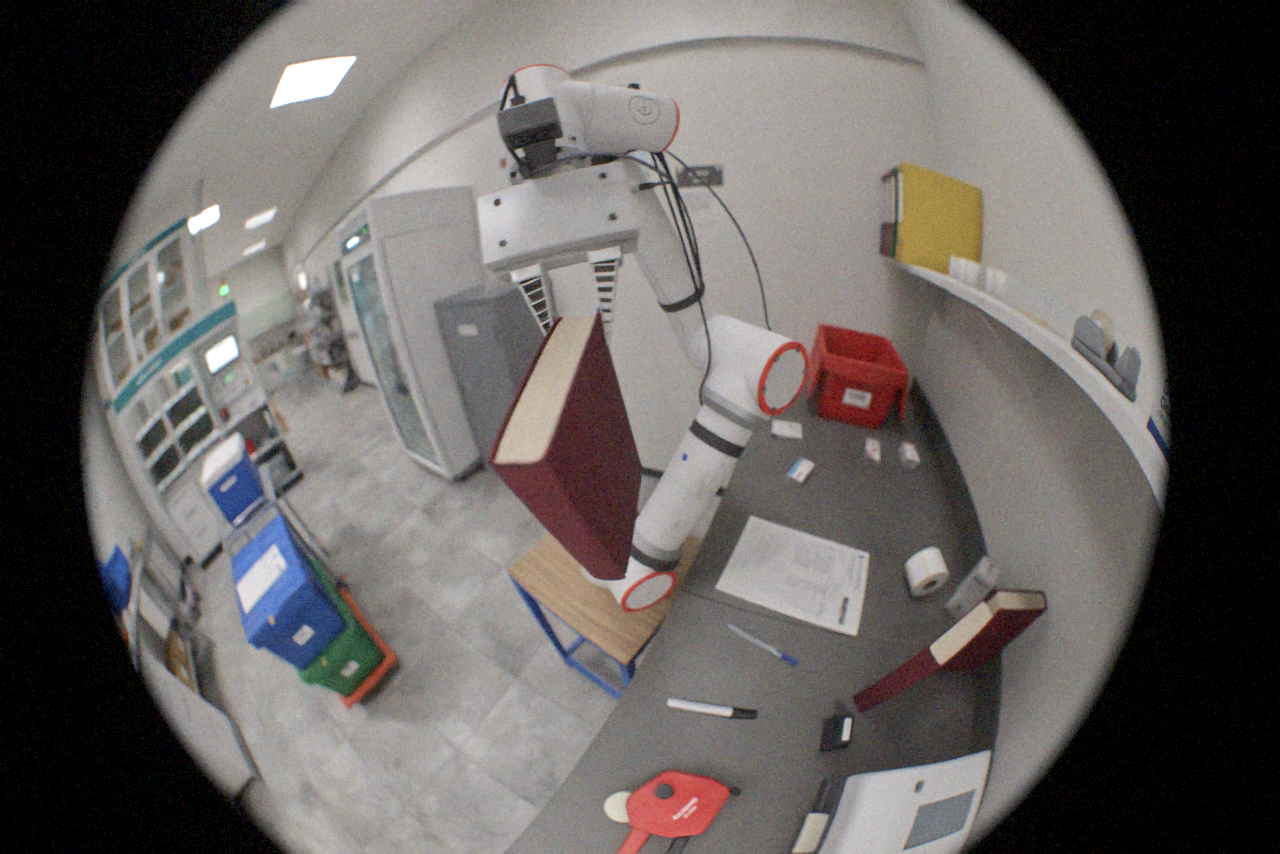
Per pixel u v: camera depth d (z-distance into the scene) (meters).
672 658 0.483
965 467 0.627
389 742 0.771
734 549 0.664
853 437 0.940
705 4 0.582
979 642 0.251
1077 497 0.165
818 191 0.969
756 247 1.227
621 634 0.639
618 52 0.872
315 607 0.758
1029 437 0.345
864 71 0.528
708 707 0.390
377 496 2.163
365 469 2.461
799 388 0.489
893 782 0.133
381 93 1.401
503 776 0.760
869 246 0.981
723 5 0.558
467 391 1.962
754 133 0.945
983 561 0.363
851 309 1.156
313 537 1.580
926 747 0.208
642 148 0.305
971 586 0.364
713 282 1.402
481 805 0.625
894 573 0.532
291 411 3.889
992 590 0.346
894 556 0.566
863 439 0.926
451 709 0.988
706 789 0.258
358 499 2.132
